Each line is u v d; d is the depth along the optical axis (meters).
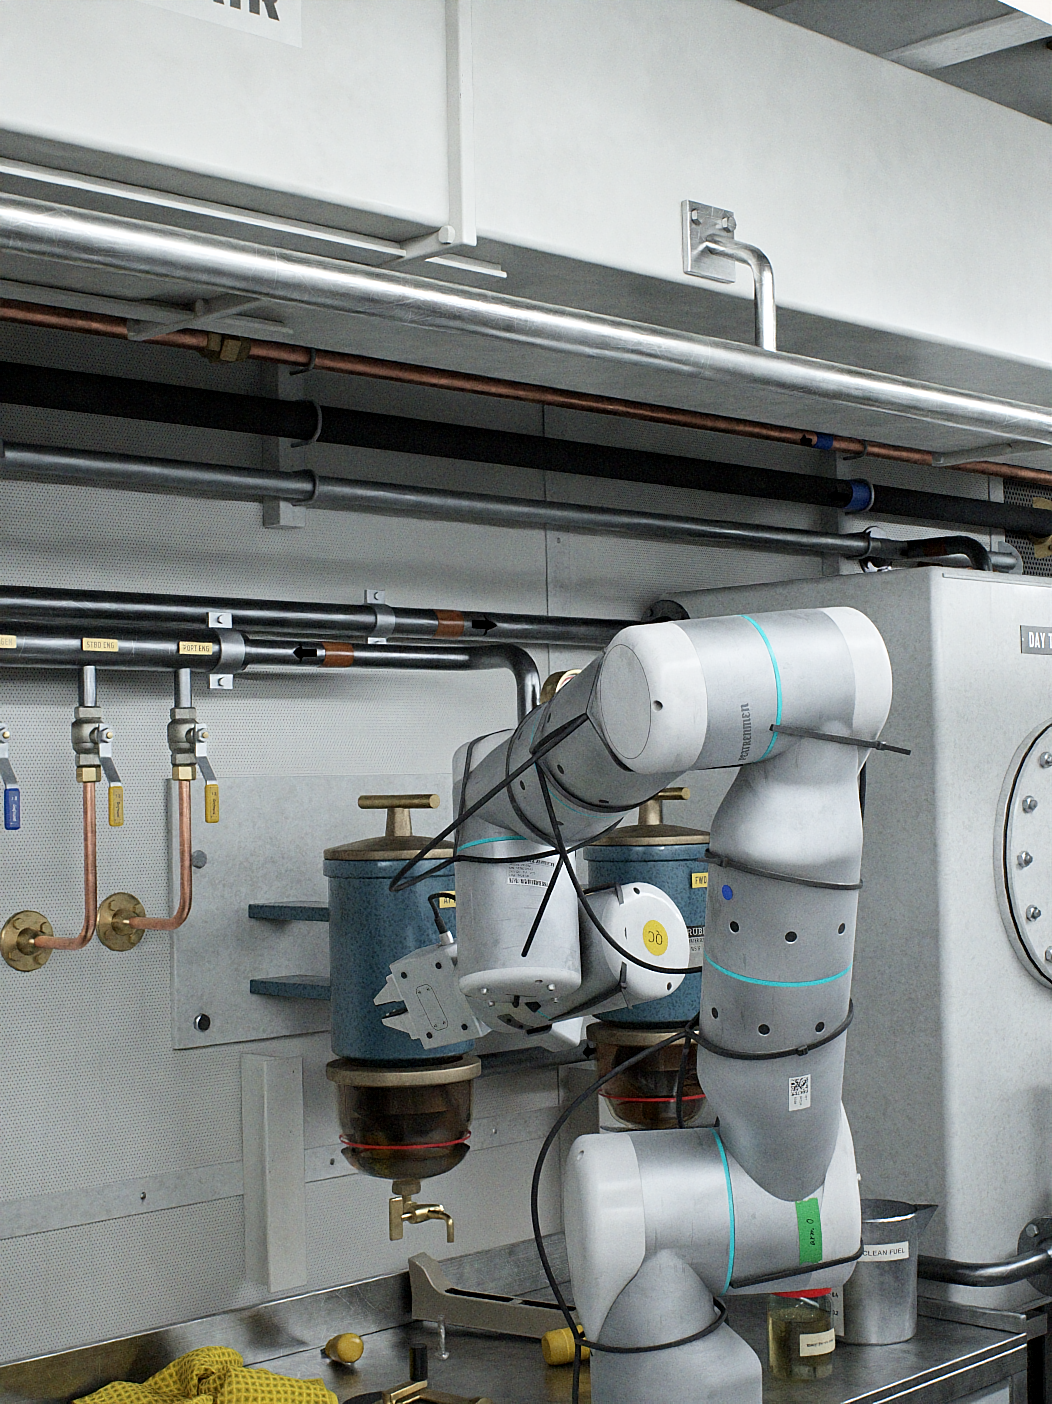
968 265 1.684
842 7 1.694
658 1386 1.466
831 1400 2.023
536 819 1.614
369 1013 2.056
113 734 1.969
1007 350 1.720
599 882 2.356
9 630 1.914
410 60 1.261
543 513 2.508
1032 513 3.271
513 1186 2.520
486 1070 2.397
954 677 2.419
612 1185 1.474
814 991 1.433
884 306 1.599
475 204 1.279
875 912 2.456
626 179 1.395
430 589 2.465
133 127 1.116
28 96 1.071
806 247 1.532
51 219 1.004
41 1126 2.067
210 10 1.155
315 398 2.353
